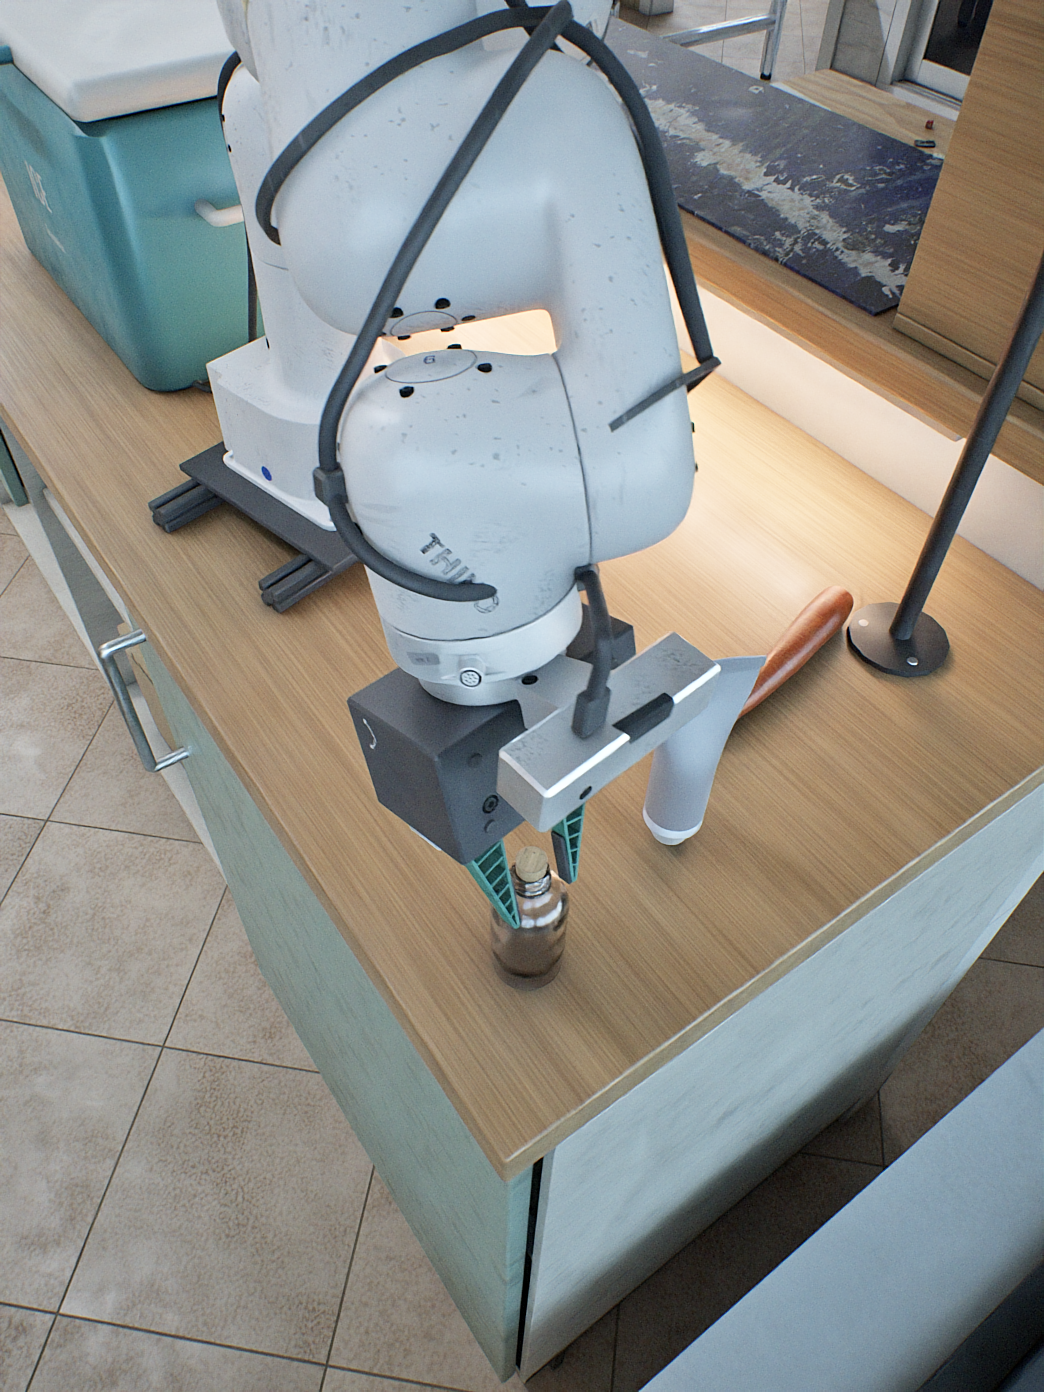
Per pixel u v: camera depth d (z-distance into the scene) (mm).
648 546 367
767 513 818
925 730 673
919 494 823
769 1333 834
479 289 348
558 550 352
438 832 408
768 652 692
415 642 372
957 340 679
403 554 345
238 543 781
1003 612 748
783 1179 1341
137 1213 1298
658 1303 1244
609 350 330
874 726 674
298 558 741
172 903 1588
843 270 766
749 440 883
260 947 1246
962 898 790
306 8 322
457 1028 534
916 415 713
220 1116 1379
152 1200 1308
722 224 813
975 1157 927
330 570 730
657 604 747
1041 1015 1497
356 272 337
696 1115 706
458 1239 869
